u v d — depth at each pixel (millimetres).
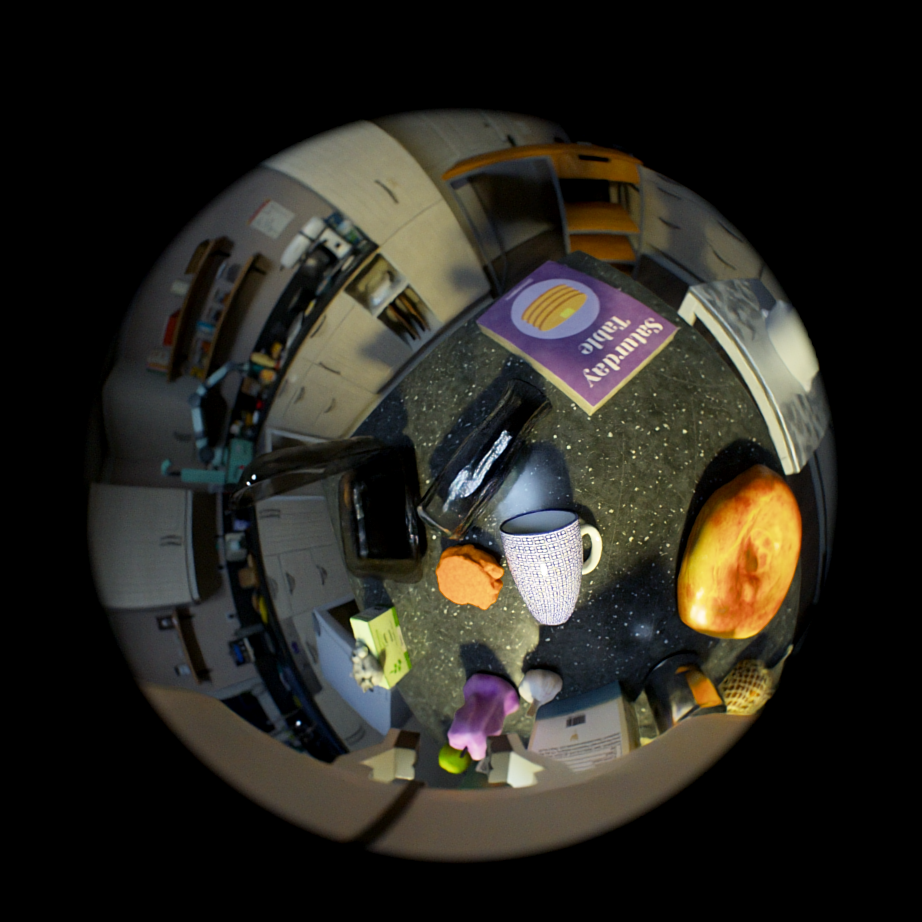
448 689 284
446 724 280
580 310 196
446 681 287
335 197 298
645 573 176
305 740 687
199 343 658
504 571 256
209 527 1087
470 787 145
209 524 1096
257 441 1278
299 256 565
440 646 296
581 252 207
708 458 146
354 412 1637
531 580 167
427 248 734
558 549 154
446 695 285
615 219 418
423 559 320
